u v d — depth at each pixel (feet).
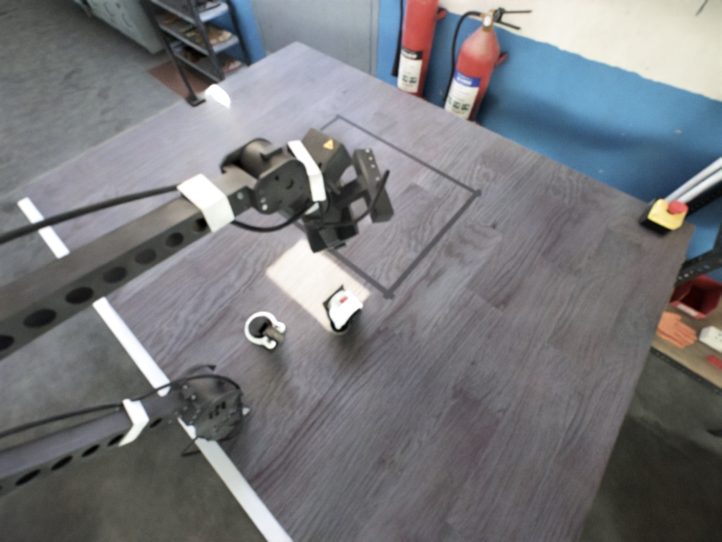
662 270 2.572
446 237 2.777
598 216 2.870
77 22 10.486
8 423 4.265
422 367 2.206
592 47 3.346
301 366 2.223
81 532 3.659
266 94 3.951
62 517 3.734
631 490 3.779
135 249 0.797
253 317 2.152
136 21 8.442
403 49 4.413
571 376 2.160
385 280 2.566
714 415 4.178
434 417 2.043
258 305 2.470
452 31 4.222
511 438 1.975
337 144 1.225
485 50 3.690
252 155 1.042
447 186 3.092
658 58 3.065
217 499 3.799
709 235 3.802
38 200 3.083
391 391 2.128
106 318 2.444
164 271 2.643
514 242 2.738
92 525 3.691
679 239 2.726
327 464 1.919
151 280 2.601
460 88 4.138
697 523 3.613
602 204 2.942
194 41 7.705
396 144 3.424
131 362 4.661
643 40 3.050
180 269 2.651
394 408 2.074
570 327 2.338
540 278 2.553
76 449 1.046
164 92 8.283
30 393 4.459
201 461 4.003
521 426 2.008
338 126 3.600
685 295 4.022
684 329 3.785
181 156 3.380
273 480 1.882
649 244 2.705
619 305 2.421
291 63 4.323
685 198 3.303
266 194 1.022
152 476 3.929
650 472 3.868
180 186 0.915
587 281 2.532
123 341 2.347
